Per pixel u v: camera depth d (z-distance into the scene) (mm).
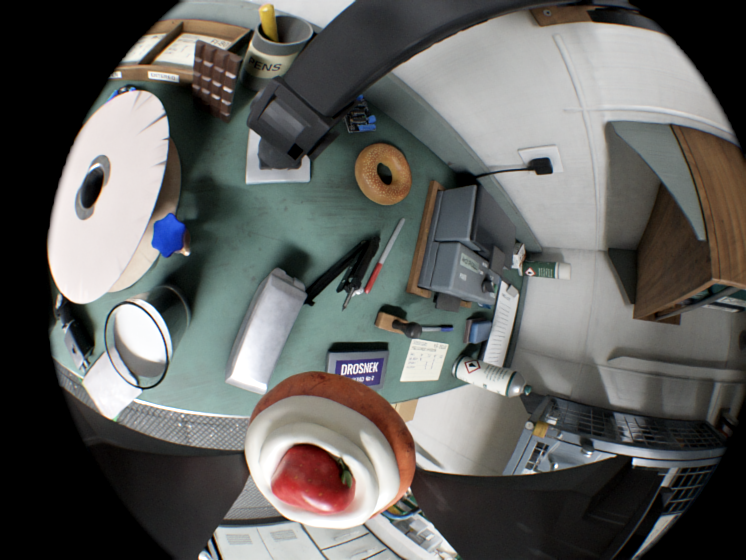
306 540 757
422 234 406
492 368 488
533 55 152
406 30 63
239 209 207
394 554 819
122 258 72
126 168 56
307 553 624
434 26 59
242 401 219
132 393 95
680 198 111
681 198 109
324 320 303
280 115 115
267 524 763
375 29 63
